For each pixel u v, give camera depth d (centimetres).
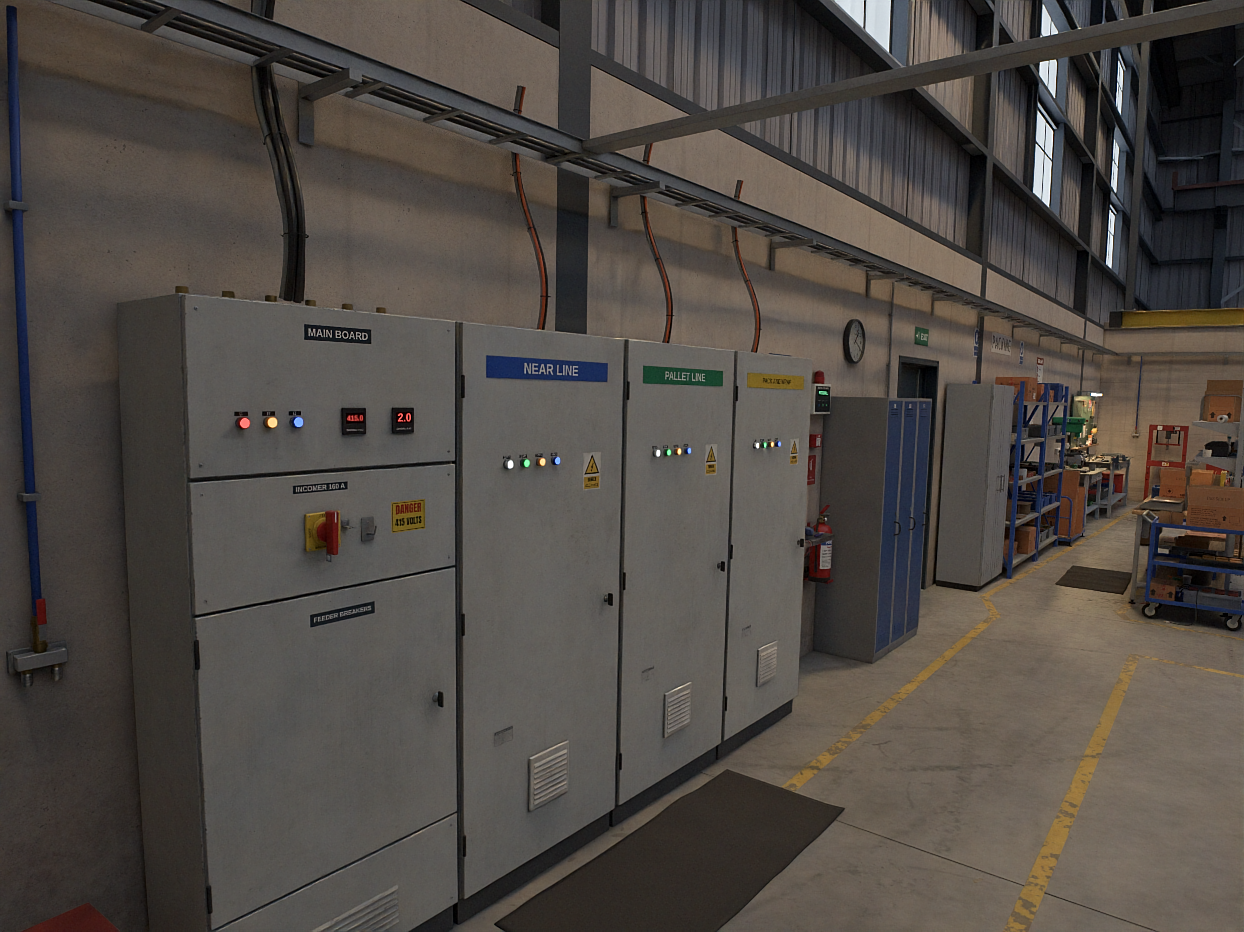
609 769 322.0
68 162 197.8
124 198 208.6
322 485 212.9
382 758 234.9
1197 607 644.4
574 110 338.5
